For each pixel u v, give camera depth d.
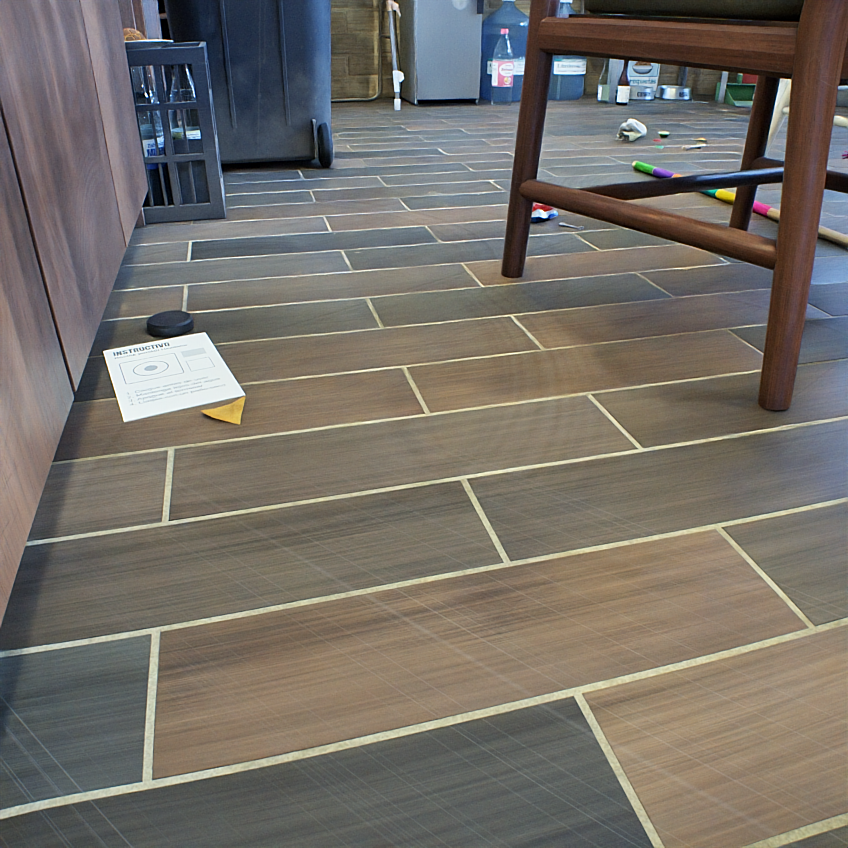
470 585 0.576
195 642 0.523
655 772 0.433
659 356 0.958
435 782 0.429
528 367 0.928
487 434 0.781
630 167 2.099
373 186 1.862
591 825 0.404
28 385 0.544
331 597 0.565
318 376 0.905
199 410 0.826
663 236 0.920
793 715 0.466
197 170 1.601
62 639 0.523
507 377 0.903
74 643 0.521
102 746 0.445
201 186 1.620
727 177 1.198
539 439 0.773
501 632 0.533
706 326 1.049
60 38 0.780
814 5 0.669
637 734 0.457
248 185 1.866
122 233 1.075
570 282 1.217
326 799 0.418
